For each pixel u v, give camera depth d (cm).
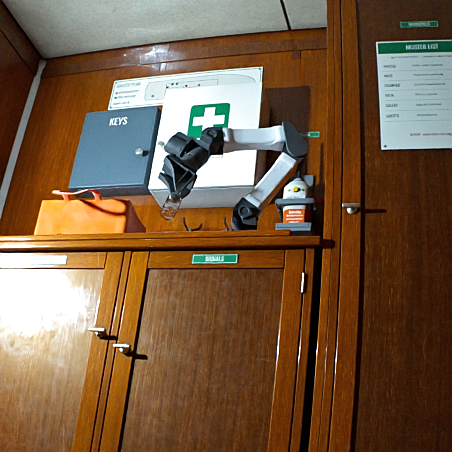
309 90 242.7
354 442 143.5
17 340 182.6
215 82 257.3
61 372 174.1
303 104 240.7
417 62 182.3
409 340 149.7
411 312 152.5
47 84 289.4
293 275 165.6
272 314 163.5
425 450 137.3
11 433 170.5
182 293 173.6
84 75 284.5
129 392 165.9
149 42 279.1
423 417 140.8
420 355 147.3
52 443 165.8
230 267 172.1
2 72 267.1
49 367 175.9
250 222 182.9
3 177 269.3
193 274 175.0
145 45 281.1
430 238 158.9
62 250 190.1
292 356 156.6
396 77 182.2
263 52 259.1
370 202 168.3
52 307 183.8
